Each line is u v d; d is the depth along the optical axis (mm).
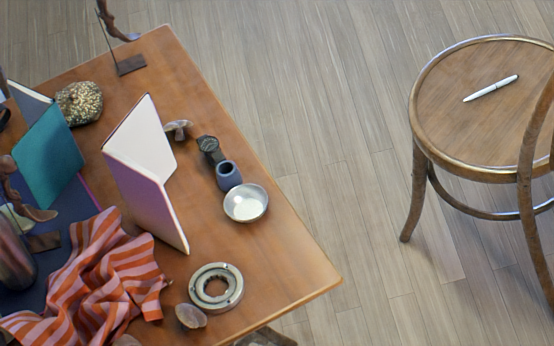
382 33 3367
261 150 3097
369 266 2824
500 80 2603
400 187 2984
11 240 1855
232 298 1904
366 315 2728
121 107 2235
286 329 2712
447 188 2973
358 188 2990
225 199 2036
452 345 2657
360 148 3081
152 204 1915
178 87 2262
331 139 3108
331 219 2928
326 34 3379
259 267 1962
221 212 2047
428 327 2695
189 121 2159
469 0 3436
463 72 2626
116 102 2245
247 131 3145
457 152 2471
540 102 2134
